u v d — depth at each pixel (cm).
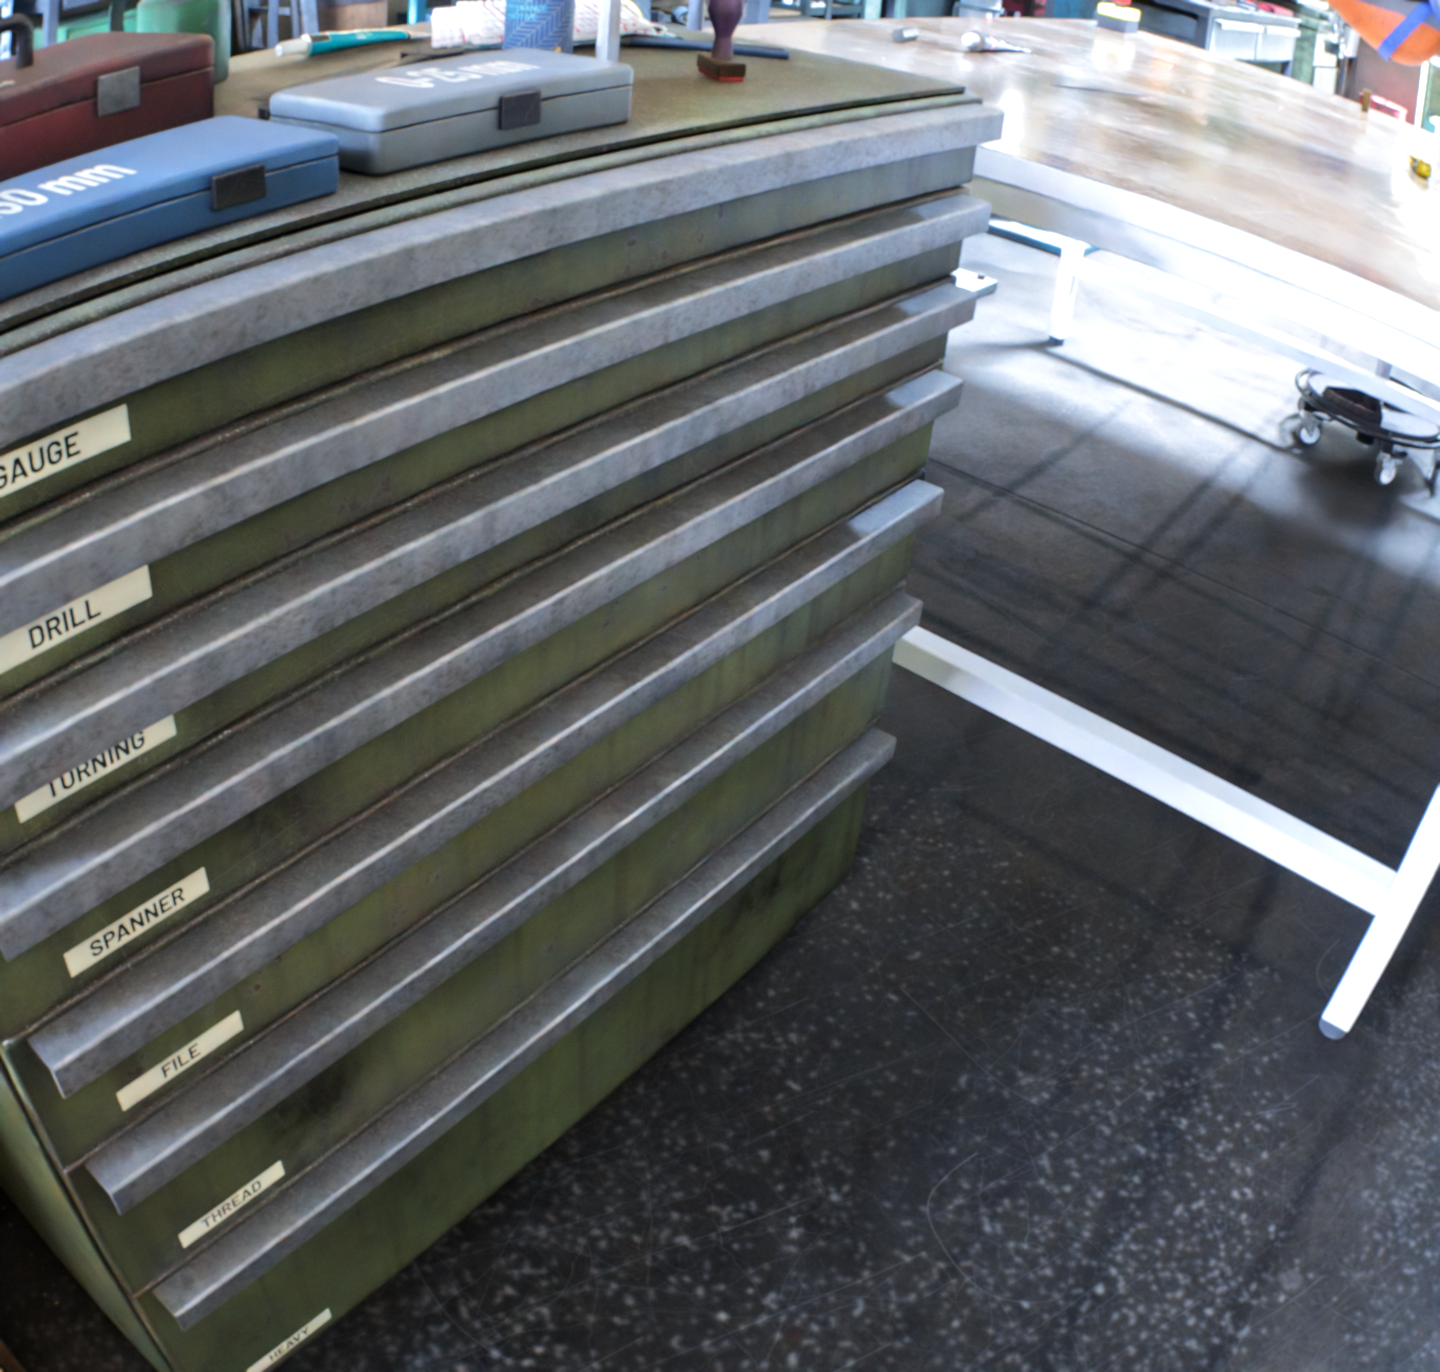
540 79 65.9
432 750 76.1
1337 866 129.4
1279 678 196.8
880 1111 128.6
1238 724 186.1
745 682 103.2
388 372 61.3
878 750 125.1
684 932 107.2
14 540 47.9
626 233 70.1
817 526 101.9
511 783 79.1
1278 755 180.7
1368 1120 127.8
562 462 71.8
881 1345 106.9
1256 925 152.5
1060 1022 139.1
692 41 96.2
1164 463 256.4
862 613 115.2
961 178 96.9
